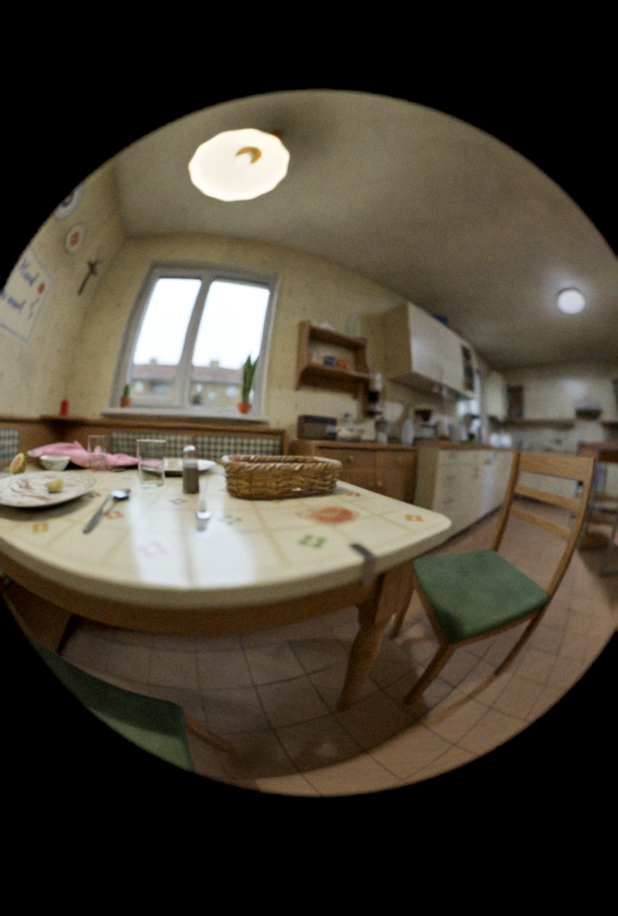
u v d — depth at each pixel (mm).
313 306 1518
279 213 968
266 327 1460
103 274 698
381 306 1836
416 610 832
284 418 1460
